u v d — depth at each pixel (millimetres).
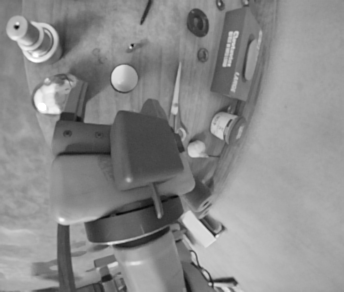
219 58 244
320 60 149
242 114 400
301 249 251
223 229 640
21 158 547
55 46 72
